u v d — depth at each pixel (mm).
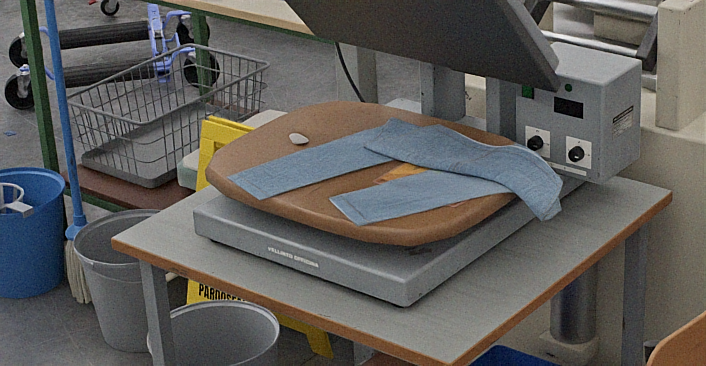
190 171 3868
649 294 2812
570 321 2879
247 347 3209
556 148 2503
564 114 2465
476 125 2720
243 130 3279
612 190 2592
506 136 2614
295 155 2477
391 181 2367
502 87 2566
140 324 3555
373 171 2414
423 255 2290
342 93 3079
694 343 2061
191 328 3188
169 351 2622
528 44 2280
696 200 2666
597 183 2477
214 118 3324
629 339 2687
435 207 2282
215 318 3197
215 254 2454
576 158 2461
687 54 2604
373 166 2431
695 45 2622
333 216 2278
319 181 2386
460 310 2255
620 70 2443
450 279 2341
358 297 2306
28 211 3726
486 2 2194
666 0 2594
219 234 2452
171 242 2500
